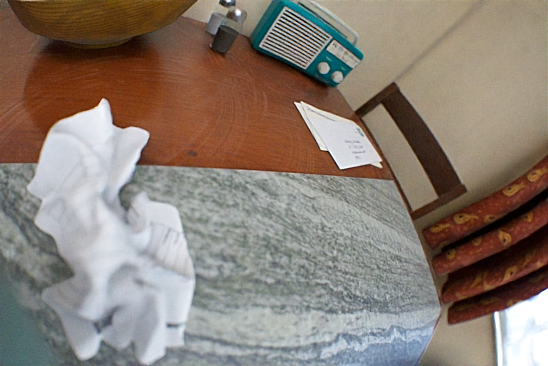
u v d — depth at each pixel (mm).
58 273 81
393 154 769
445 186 426
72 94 138
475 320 409
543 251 186
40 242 81
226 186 187
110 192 110
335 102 488
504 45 299
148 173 151
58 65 136
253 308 142
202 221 158
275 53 397
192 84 236
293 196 227
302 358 136
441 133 592
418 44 549
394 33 505
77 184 90
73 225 81
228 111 245
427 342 232
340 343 160
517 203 285
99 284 62
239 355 117
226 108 246
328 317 170
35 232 80
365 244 255
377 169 415
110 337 79
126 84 181
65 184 91
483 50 382
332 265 206
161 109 191
